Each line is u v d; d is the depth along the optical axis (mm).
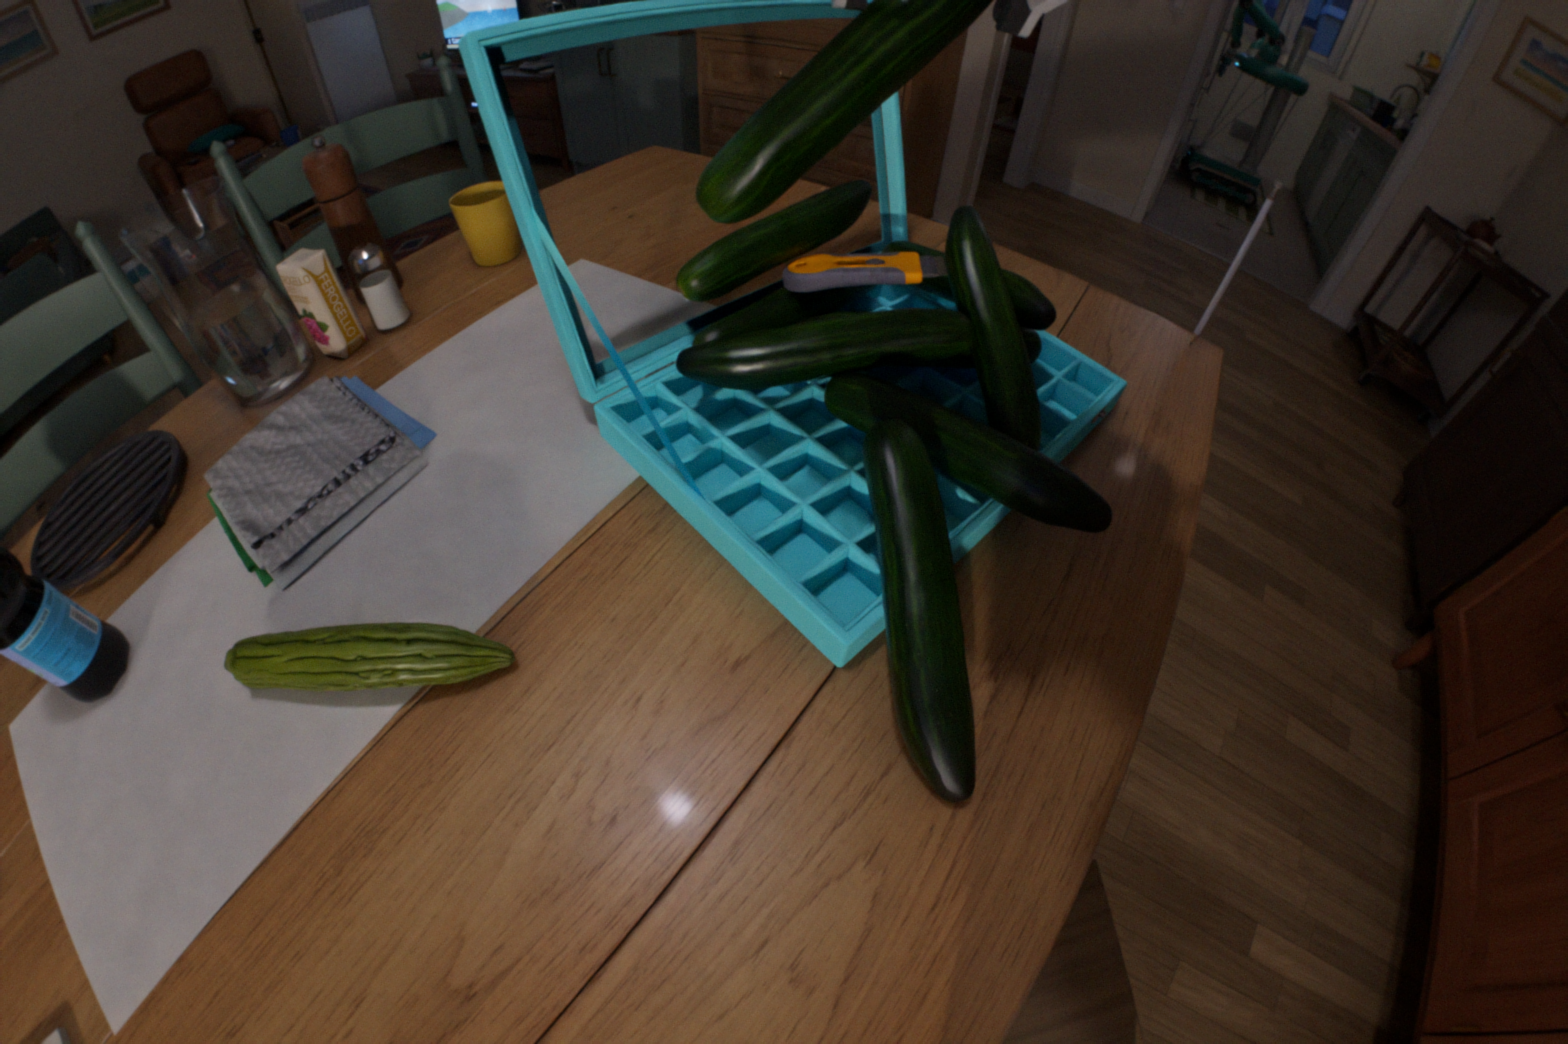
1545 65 872
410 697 291
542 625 321
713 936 232
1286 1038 665
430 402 432
